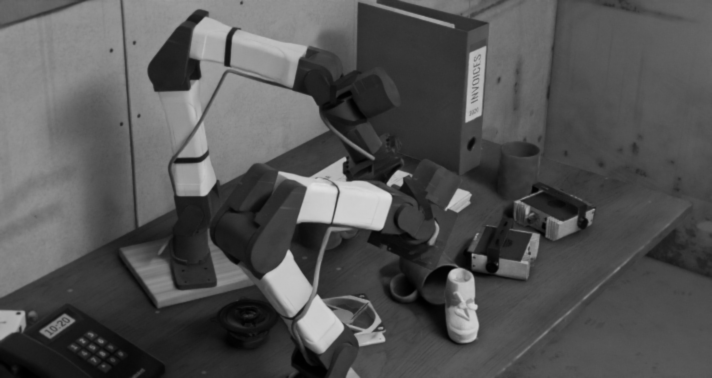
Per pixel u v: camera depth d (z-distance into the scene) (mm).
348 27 2898
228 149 2666
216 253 2303
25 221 2255
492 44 3484
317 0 2772
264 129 2748
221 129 2628
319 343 1776
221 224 1648
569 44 3761
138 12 2335
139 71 2381
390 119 2729
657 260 3837
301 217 1663
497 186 2589
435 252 1971
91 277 2252
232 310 2083
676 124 3643
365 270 2295
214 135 2615
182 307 2168
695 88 3567
